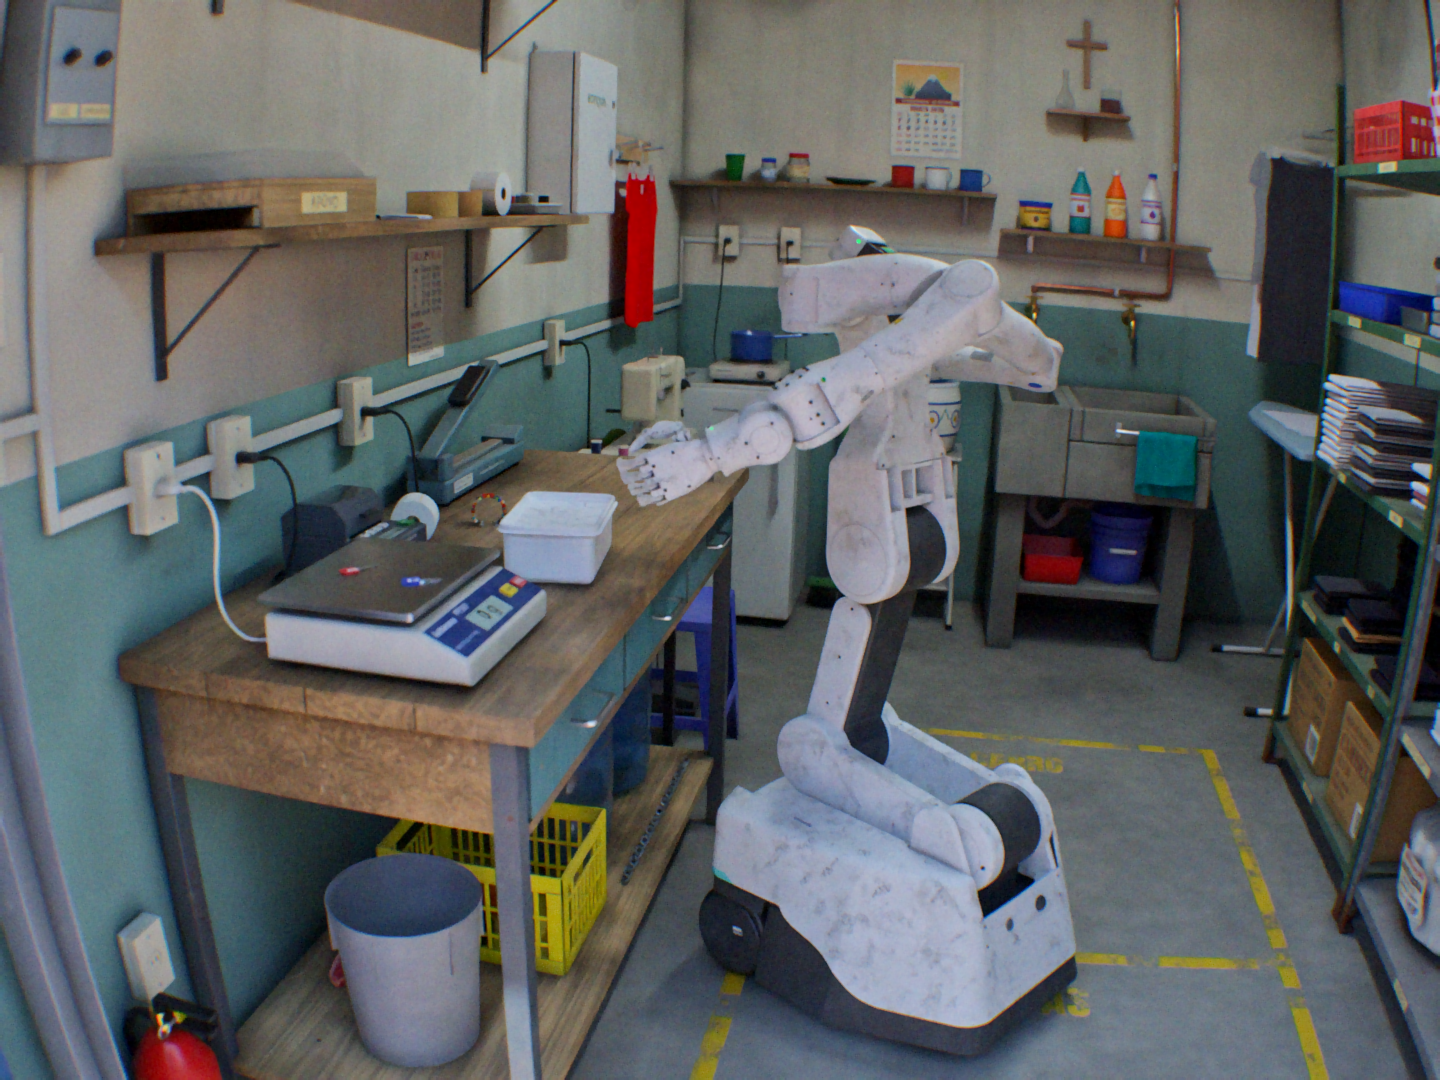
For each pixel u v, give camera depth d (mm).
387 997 1644
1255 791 3007
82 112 1156
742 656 3967
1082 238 3973
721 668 2756
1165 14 3835
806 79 4186
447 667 1381
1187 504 3757
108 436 1409
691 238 4426
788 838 2091
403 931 1849
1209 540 4311
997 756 3255
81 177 1279
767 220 4357
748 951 2216
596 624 1642
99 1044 1258
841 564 2092
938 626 4288
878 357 1689
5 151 1103
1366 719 2485
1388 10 3134
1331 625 2766
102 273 1354
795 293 1824
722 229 4359
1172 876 2607
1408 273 3211
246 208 1638
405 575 1508
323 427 1981
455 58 2323
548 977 1957
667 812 2550
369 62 1970
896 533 2010
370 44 1962
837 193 4277
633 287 3593
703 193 4378
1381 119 2636
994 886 2041
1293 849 2690
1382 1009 2008
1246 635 4223
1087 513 4389
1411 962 1956
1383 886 2250
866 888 2001
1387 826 2328
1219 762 3190
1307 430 3453
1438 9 2689
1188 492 3719
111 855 1446
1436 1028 1732
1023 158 4100
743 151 4306
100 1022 1243
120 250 1318
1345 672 2775
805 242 4343
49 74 1083
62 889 1188
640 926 2436
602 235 3469
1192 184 3987
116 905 1453
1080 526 4407
